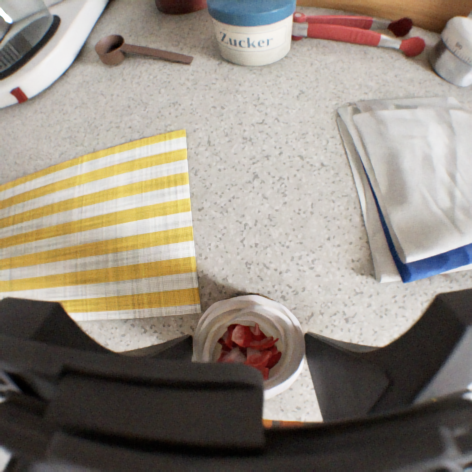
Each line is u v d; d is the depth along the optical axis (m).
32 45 0.236
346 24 0.224
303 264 0.186
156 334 0.184
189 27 0.260
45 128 0.246
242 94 0.225
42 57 0.227
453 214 0.167
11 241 0.214
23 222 0.217
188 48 0.249
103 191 0.213
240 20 0.178
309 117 0.214
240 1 0.173
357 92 0.217
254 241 0.193
